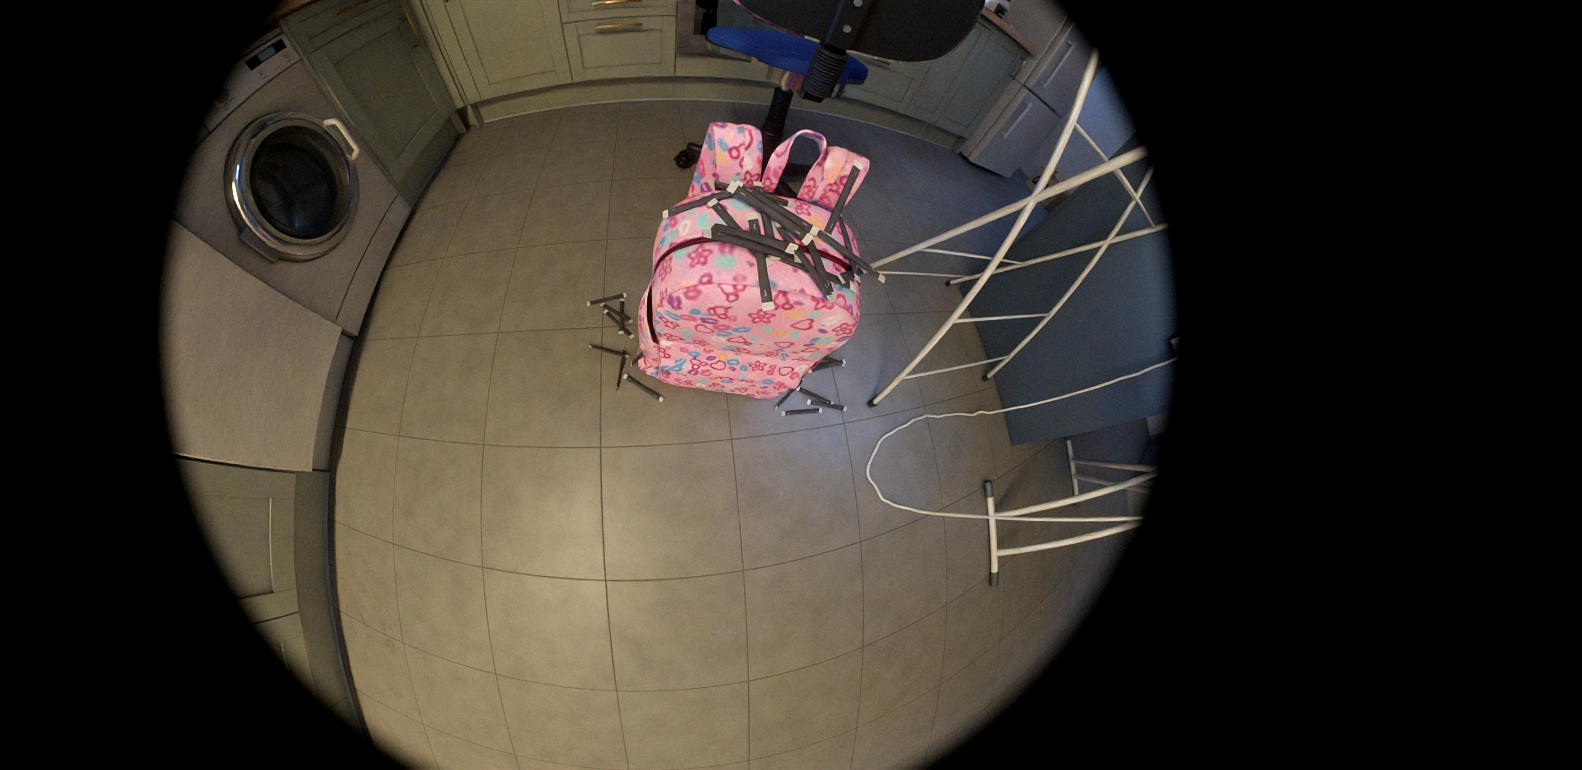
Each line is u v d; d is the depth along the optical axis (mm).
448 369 655
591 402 635
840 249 288
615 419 620
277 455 318
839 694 325
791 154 1059
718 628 432
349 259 625
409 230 874
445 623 388
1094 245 265
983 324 700
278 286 380
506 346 686
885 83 1006
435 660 333
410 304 736
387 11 438
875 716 269
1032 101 678
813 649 393
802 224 290
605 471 573
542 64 962
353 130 532
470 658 356
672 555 503
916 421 612
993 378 655
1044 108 669
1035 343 500
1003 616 322
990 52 626
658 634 426
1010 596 346
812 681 353
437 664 329
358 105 506
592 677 371
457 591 431
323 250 500
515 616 423
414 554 453
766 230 286
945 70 831
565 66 987
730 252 296
